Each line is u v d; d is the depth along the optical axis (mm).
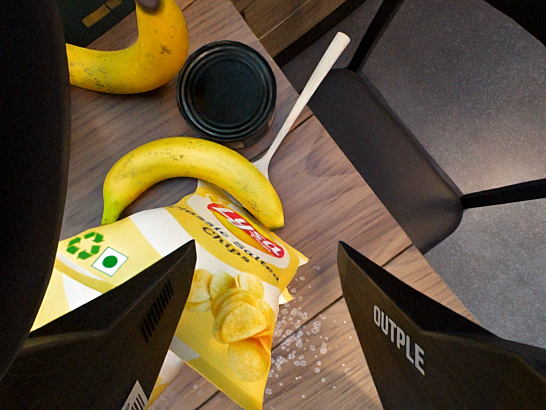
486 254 1005
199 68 250
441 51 1046
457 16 1052
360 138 569
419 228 558
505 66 1040
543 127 1026
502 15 1048
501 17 1048
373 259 268
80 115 279
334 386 262
